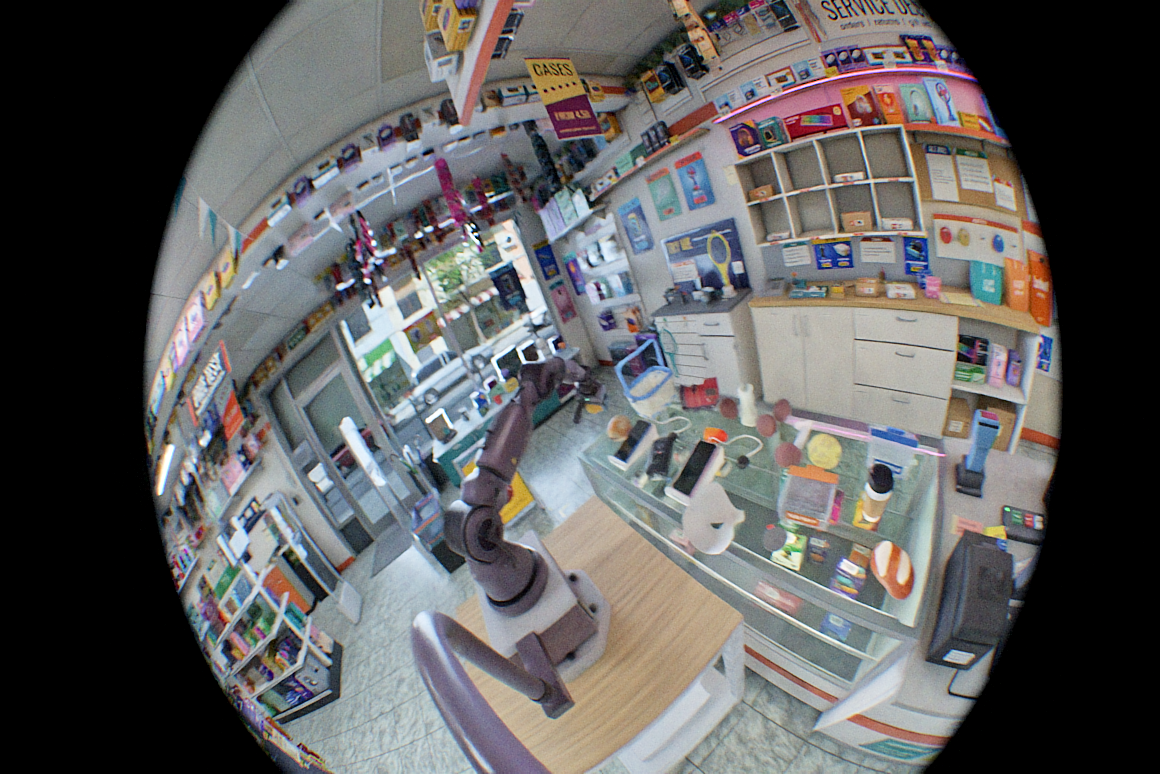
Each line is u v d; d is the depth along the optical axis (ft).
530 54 3.744
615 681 1.263
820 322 4.683
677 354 8.774
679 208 7.445
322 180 2.552
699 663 1.178
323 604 6.756
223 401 2.751
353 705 2.932
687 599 1.553
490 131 5.021
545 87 3.886
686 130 5.833
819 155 3.284
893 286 3.226
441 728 2.945
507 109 4.522
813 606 2.016
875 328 3.662
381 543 9.634
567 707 0.838
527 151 8.612
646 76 5.138
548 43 3.592
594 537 2.331
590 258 11.876
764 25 2.616
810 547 2.318
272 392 6.926
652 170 7.388
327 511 8.657
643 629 1.500
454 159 6.427
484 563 1.234
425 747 2.471
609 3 2.798
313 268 5.414
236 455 4.649
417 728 2.849
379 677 3.945
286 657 2.156
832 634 1.533
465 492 1.323
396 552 8.697
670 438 2.922
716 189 6.242
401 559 8.257
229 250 1.349
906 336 3.110
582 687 1.282
